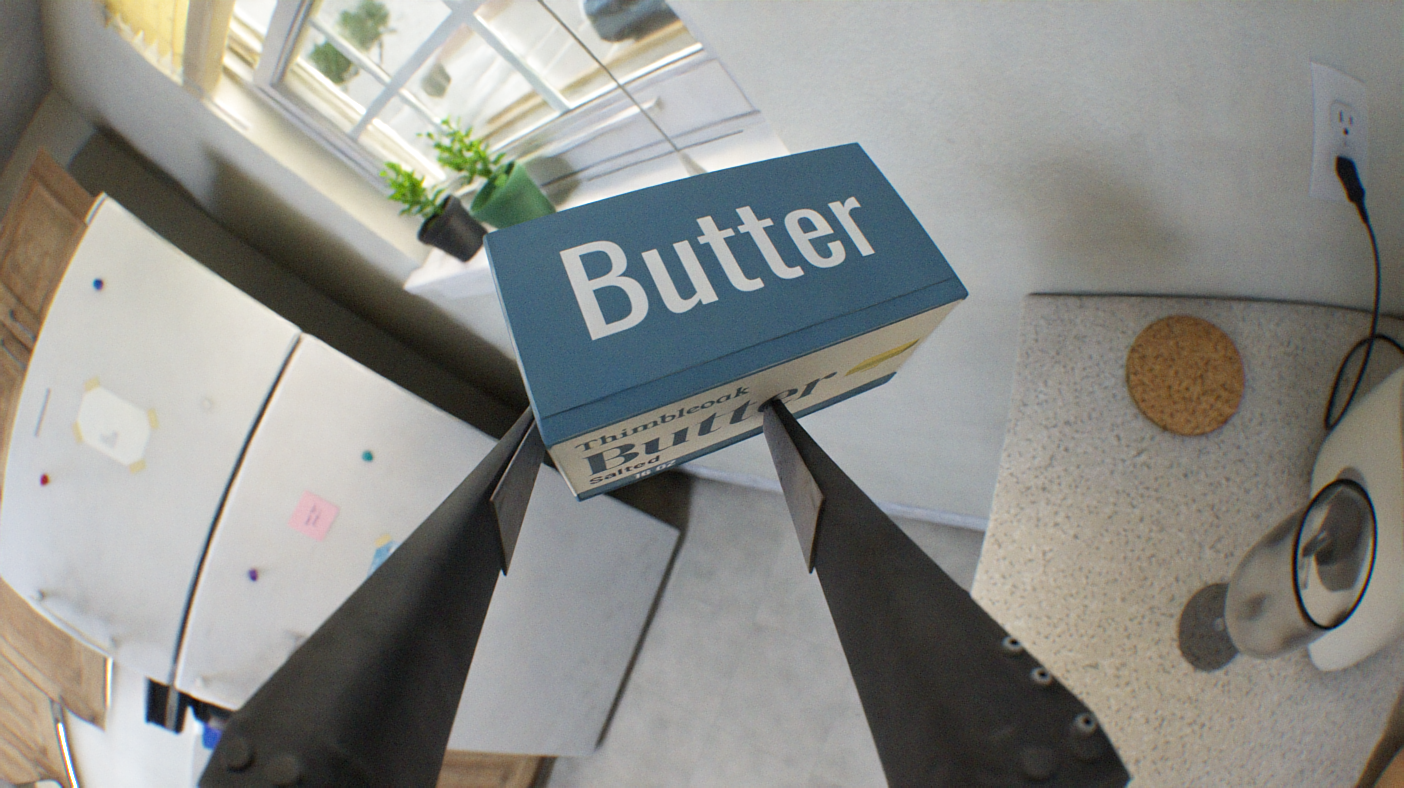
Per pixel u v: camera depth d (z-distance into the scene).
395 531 0.993
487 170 0.586
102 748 0.707
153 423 0.645
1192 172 0.239
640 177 0.546
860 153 0.163
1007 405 0.615
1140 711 0.227
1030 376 0.385
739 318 0.134
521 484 0.123
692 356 0.129
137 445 0.621
